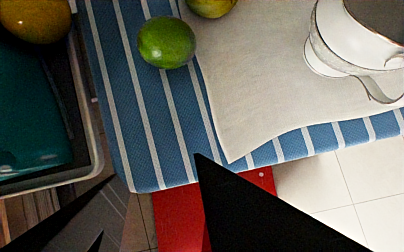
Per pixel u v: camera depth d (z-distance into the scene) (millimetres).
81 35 292
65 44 285
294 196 1073
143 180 245
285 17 256
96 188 67
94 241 58
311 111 241
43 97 246
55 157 229
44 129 229
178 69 257
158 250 1068
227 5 226
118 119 254
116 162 249
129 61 261
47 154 221
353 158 1078
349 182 1067
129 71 260
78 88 277
